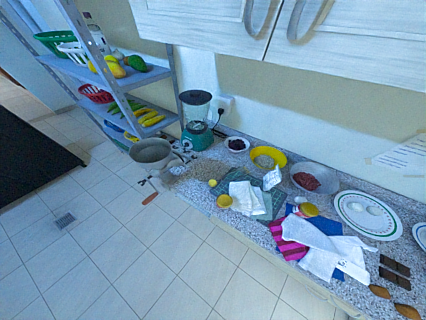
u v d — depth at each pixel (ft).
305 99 1.810
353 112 1.638
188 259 3.834
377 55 0.659
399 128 1.519
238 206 1.960
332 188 2.039
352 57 0.705
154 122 3.230
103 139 6.867
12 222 4.372
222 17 0.873
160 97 3.572
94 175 5.526
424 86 0.650
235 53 0.987
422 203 1.921
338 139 1.946
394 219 1.934
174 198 4.960
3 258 3.787
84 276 3.574
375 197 2.199
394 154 1.701
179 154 2.065
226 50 1.005
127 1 2.176
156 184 5.310
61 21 3.530
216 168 2.516
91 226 4.332
